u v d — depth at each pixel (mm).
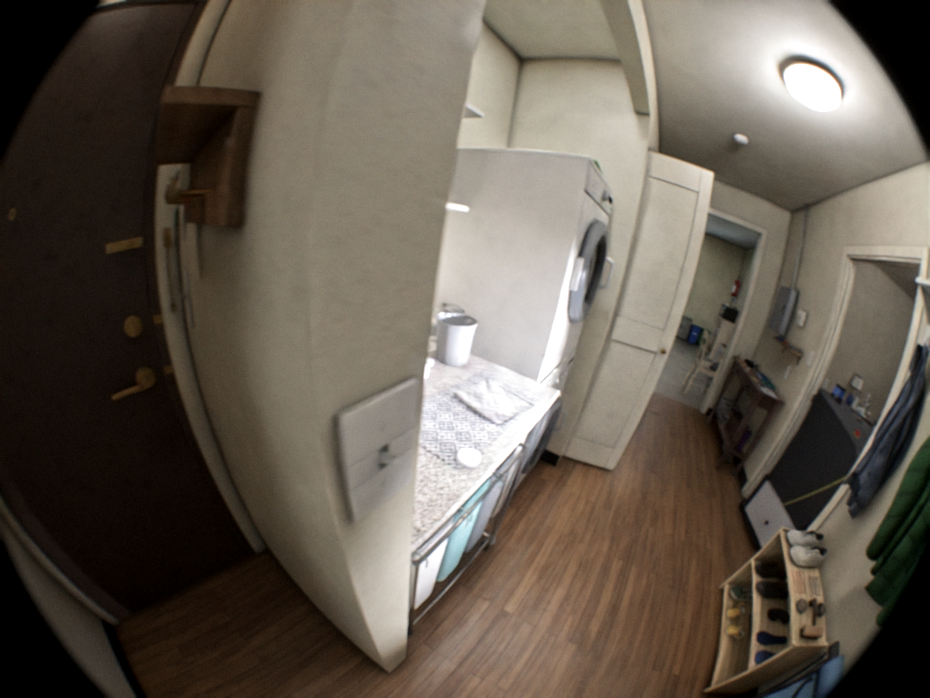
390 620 402
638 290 1519
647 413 2725
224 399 377
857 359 1418
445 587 1074
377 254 159
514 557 1262
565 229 932
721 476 1850
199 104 102
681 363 4368
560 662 743
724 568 1055
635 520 1497
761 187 1701
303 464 201
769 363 1958
